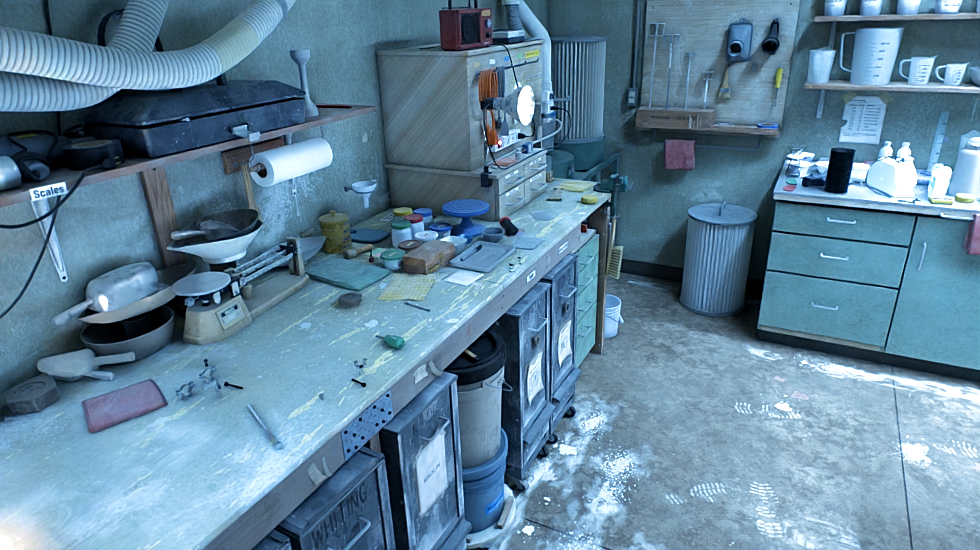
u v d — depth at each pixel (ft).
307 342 5.498
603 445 8.706
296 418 4.481
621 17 12.216
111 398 4.758
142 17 4.847
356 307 6.107
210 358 5.299
